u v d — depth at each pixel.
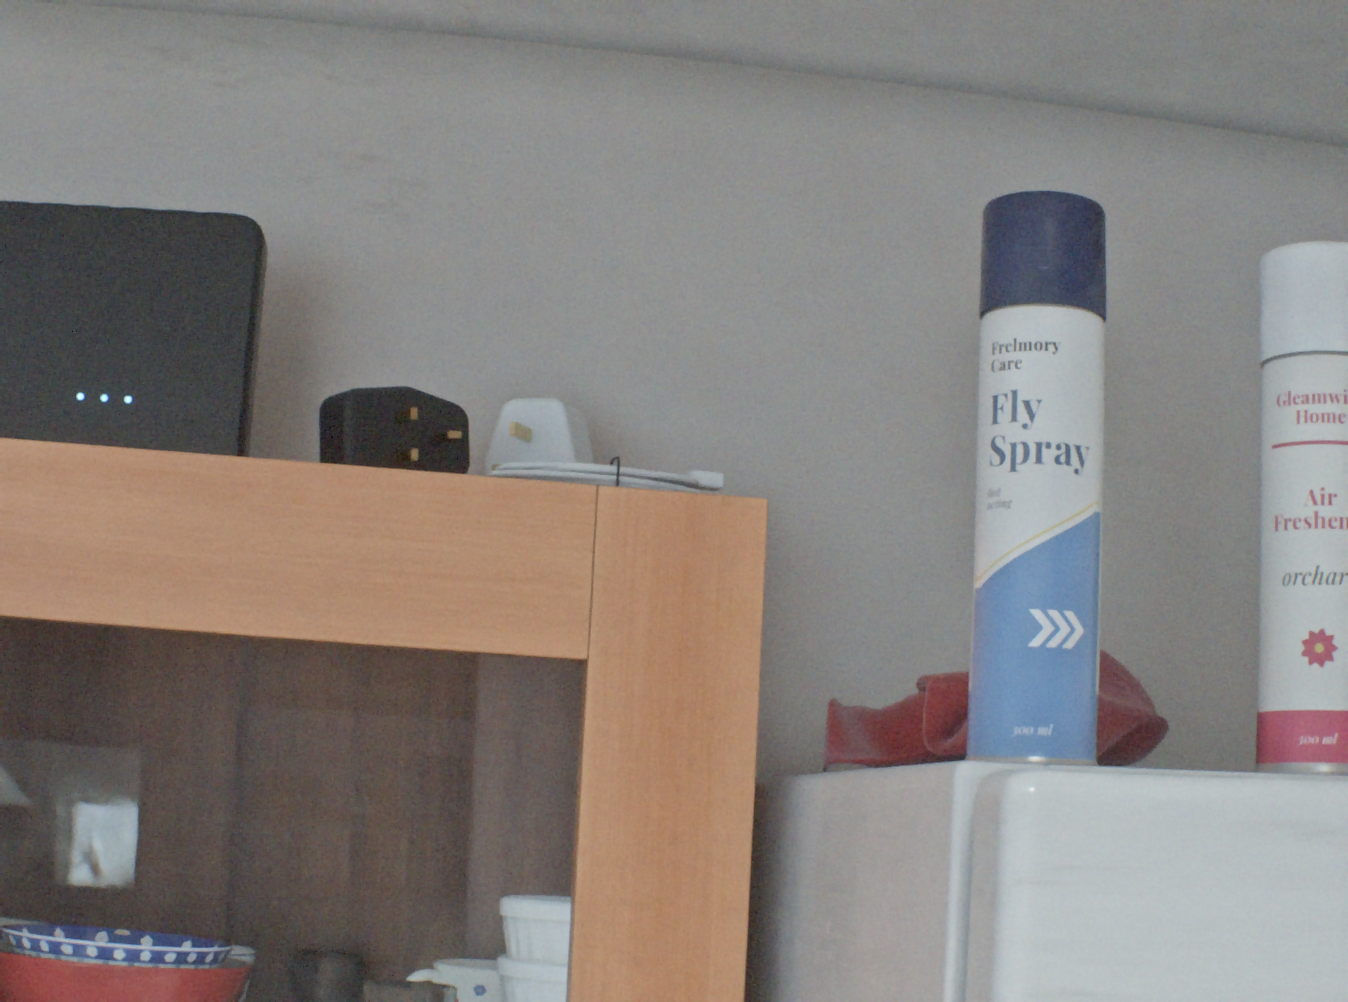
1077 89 1.479
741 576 1.073
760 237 1.460
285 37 1.422
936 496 1.454
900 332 1.467
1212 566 1.483
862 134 1.484
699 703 1.060
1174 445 1.491
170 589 1.023
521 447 1.253
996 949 0.760
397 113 1.428
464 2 1.382
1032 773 0.769
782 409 1.444
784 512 1.434
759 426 1.440
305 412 1.388
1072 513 0.889
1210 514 1.488
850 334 1.461
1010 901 0.758
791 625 1.423
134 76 1.400
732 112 1.470
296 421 1.386
